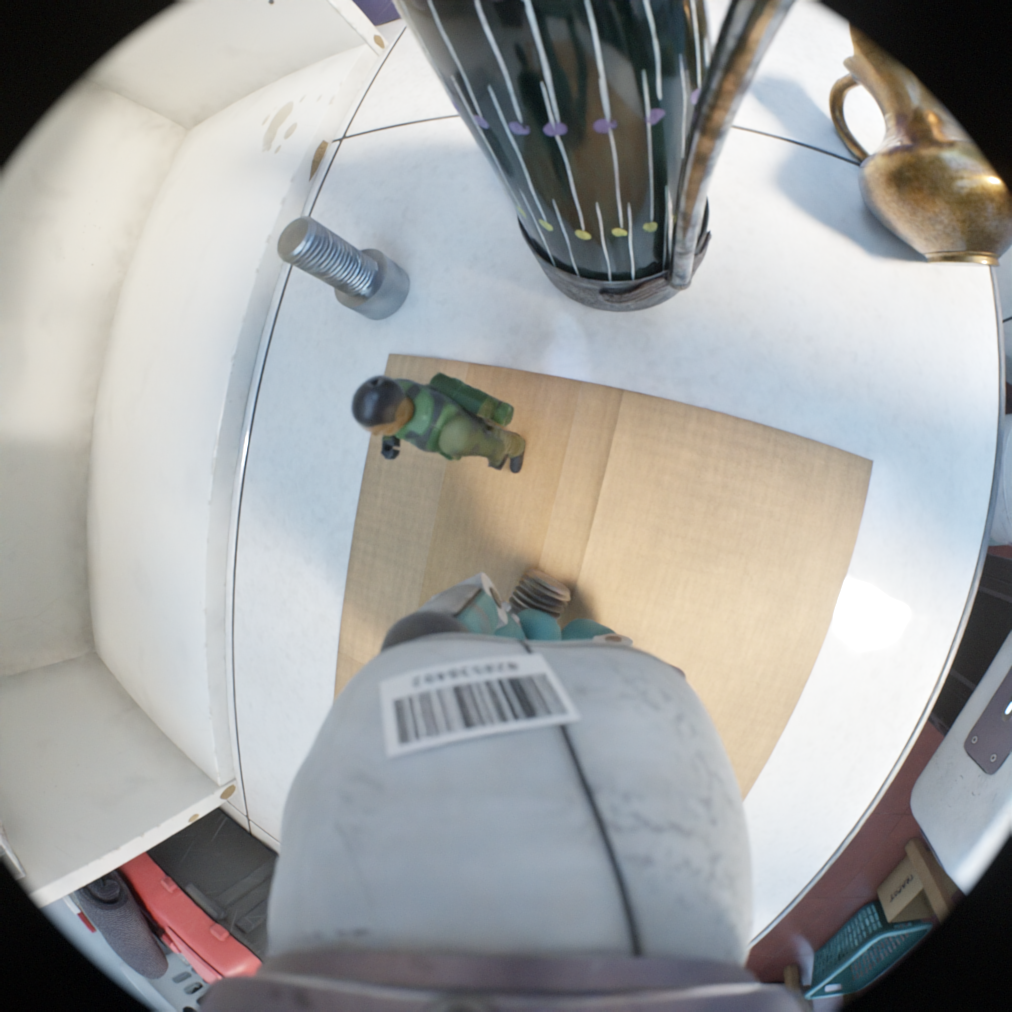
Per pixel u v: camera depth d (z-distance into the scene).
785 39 0.101
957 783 0.096
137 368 0.248
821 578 0.134
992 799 0.067
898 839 0.754
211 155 0.222
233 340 0.204
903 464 0.121
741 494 0.144
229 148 0.213
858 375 0.126
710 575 0.149
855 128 0.103
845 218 0.117
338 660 0.208
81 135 0.142
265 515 0.223
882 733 0.125
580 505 0.164
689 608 0.152
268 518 0.222
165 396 0.231
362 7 0.159
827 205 0.119
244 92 0.206
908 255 0.108
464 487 0.179
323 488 0.207
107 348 0.275
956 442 0.110
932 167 0.054
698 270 0.144
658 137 0.063
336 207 0.199
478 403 0.111
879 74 0.052
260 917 0.186
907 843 0.733
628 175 0.076
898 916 0.572
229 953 0.143
